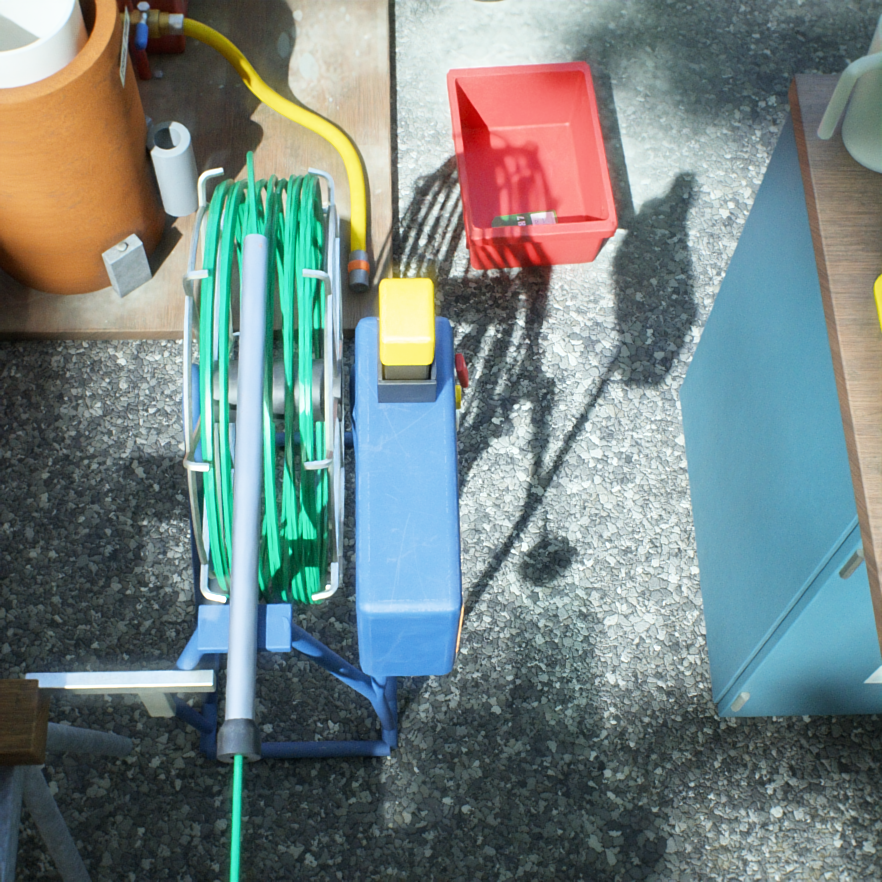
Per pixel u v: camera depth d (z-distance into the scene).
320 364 1.558
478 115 2.388
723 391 1.867
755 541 1.715
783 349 1.586
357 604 0.988
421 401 1.046
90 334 2.203
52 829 1.499
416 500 1.015
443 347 1.070
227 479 1.367
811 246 1.479
